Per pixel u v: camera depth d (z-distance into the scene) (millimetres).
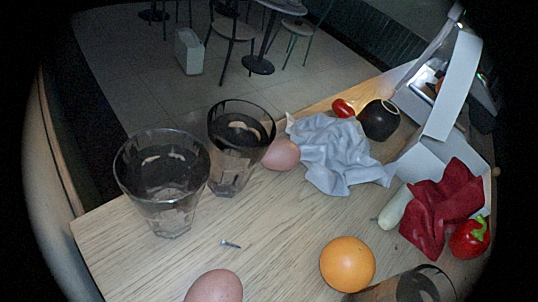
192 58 1829
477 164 523
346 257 258
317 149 405
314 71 2780
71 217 325
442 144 576
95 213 261
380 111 516
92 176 1145
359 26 3821
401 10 3230
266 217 335
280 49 2888
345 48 3795
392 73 958
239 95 1994
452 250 396
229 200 333
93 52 1776
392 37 3515
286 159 356
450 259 391
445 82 352
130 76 1725
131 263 242
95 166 1185
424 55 687
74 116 1332
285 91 2272
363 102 672
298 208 362
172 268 254
